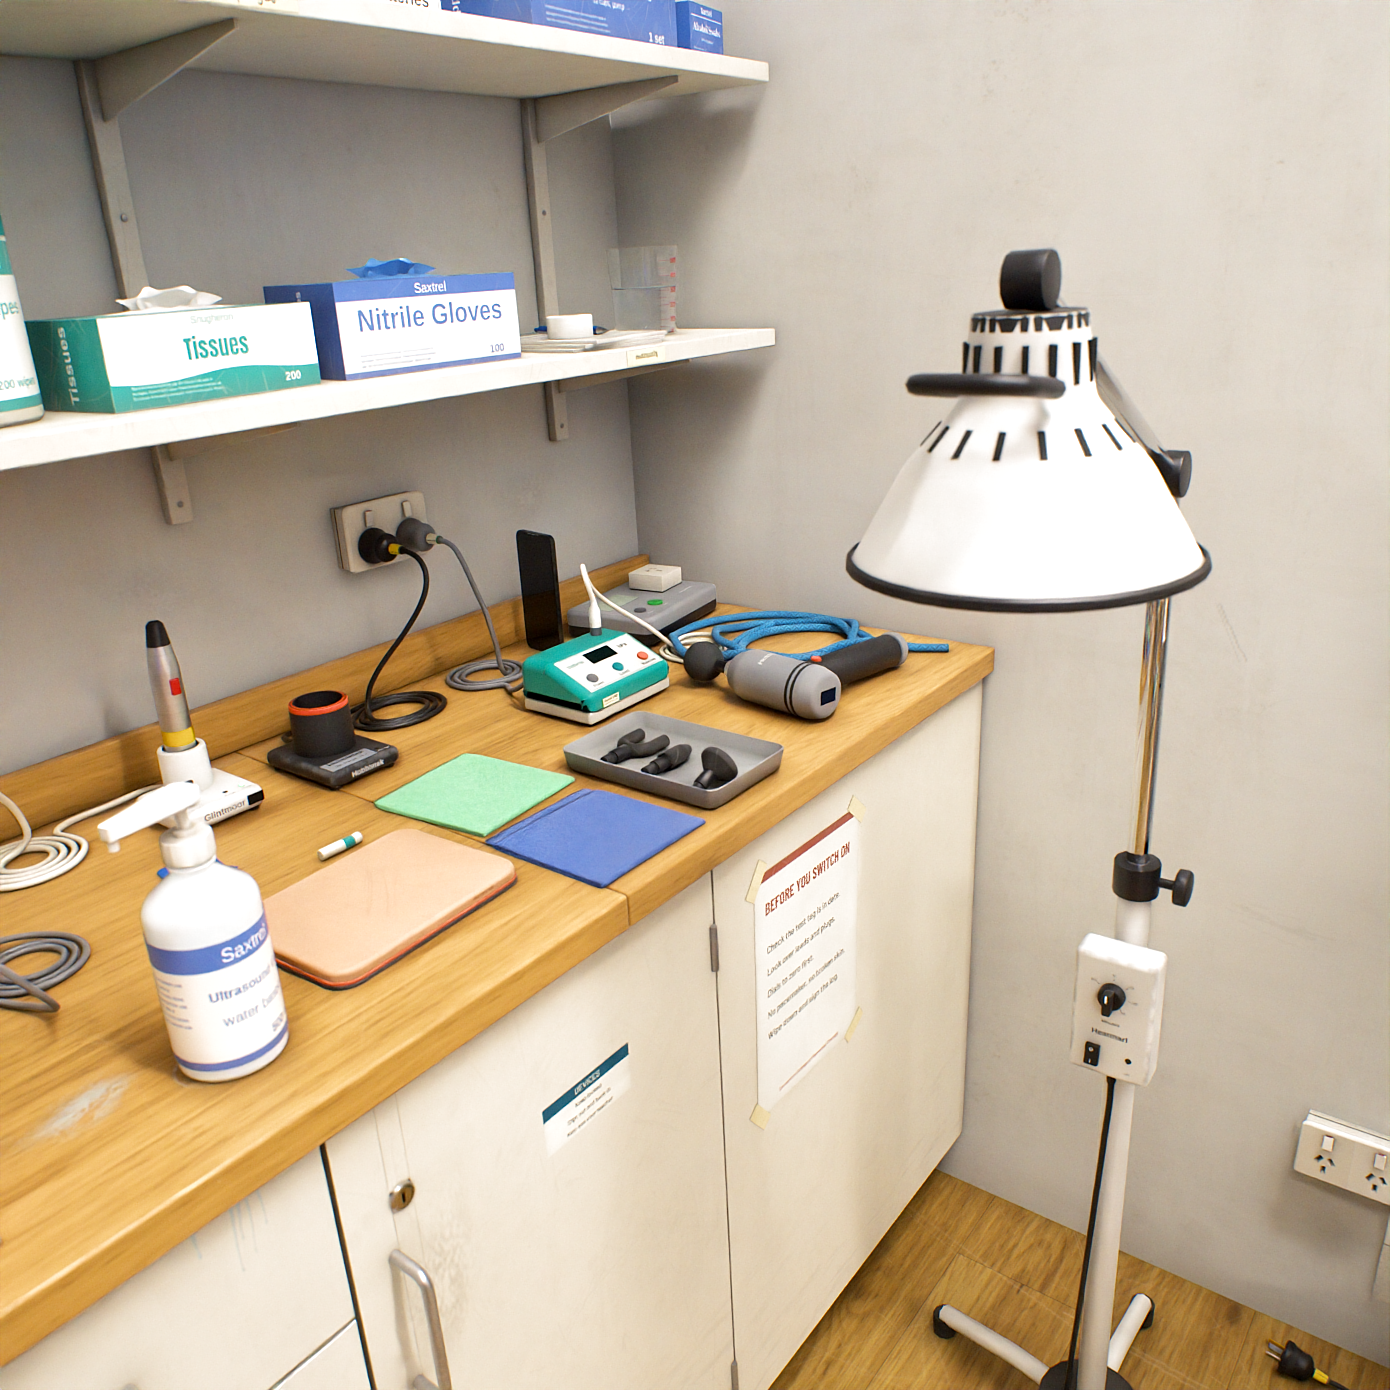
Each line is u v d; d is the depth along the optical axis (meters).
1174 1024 1.538
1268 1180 1.524
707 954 1.119
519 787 1.171
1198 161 1.210
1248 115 1.169
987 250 1.373
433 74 1.266
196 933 0.727
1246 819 1.395
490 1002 0.862
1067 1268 1.680
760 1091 1.256
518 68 1.258
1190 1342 1.555
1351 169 1.131
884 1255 1.720
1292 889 1.387
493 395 1.555
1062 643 1.469
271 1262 0.758
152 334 0.958
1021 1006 1.678
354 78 1.262
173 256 1.179
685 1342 1.223
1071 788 1.524
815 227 1.497
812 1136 1.381
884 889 1.418
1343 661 1.275
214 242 1.211
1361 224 1.140
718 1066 1.174
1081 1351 1.356
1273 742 1.348
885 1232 1.629
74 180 1.090
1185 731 1.408
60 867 1.058
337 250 1.329
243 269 1.242
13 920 0.980
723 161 1.548
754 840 1.153
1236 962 1.459
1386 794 1.290
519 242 1.543
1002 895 1.640
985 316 0.676
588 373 1.292
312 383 1.095
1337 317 1.178
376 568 1.454
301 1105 0.745
